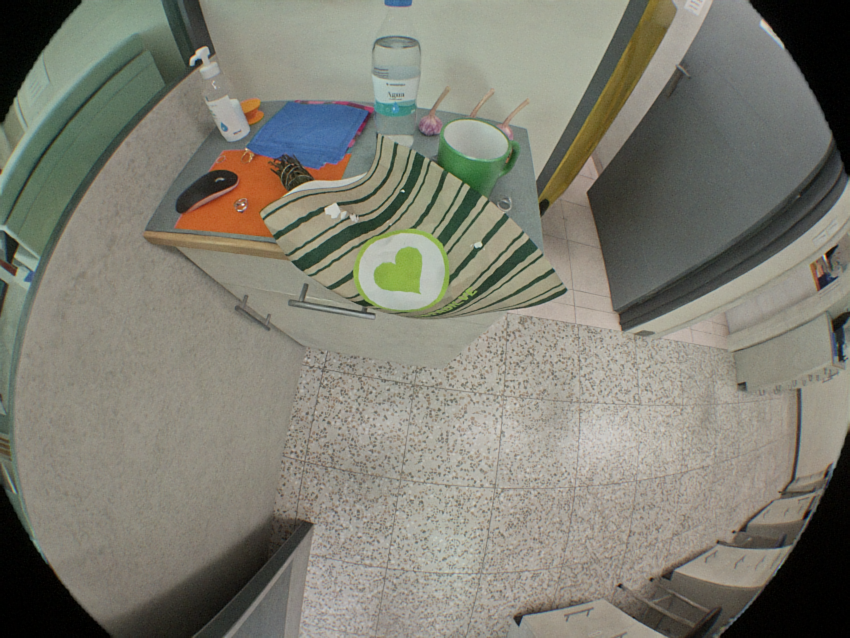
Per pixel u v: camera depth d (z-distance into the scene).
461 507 0.960
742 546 0.544
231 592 0.505
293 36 0.317
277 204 0.263
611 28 0.232
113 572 0.154
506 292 0.319
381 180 0.346
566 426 1.101
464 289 0.306
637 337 1.286
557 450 1.060
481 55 0.333
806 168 0.225
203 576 0.406
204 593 0.383
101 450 0.233
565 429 1.096
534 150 0.483
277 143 0.369
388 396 1.109
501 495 0.983
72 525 0.121
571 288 1.361
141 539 0.261
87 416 0.218
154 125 0.271
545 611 0.758
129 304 0.306
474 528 0.928
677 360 1.251
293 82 0.401
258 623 0.357
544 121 0.420
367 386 1.118
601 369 1.208
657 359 1.246
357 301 0.328
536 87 0.364
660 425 1.110
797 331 0.742
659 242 1.009
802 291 0.708
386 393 1.113
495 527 0.931
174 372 0.419
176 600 0.275
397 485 0.980
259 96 0.425
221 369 0.575
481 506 0.964
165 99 0.269
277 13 0.274
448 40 0.319
